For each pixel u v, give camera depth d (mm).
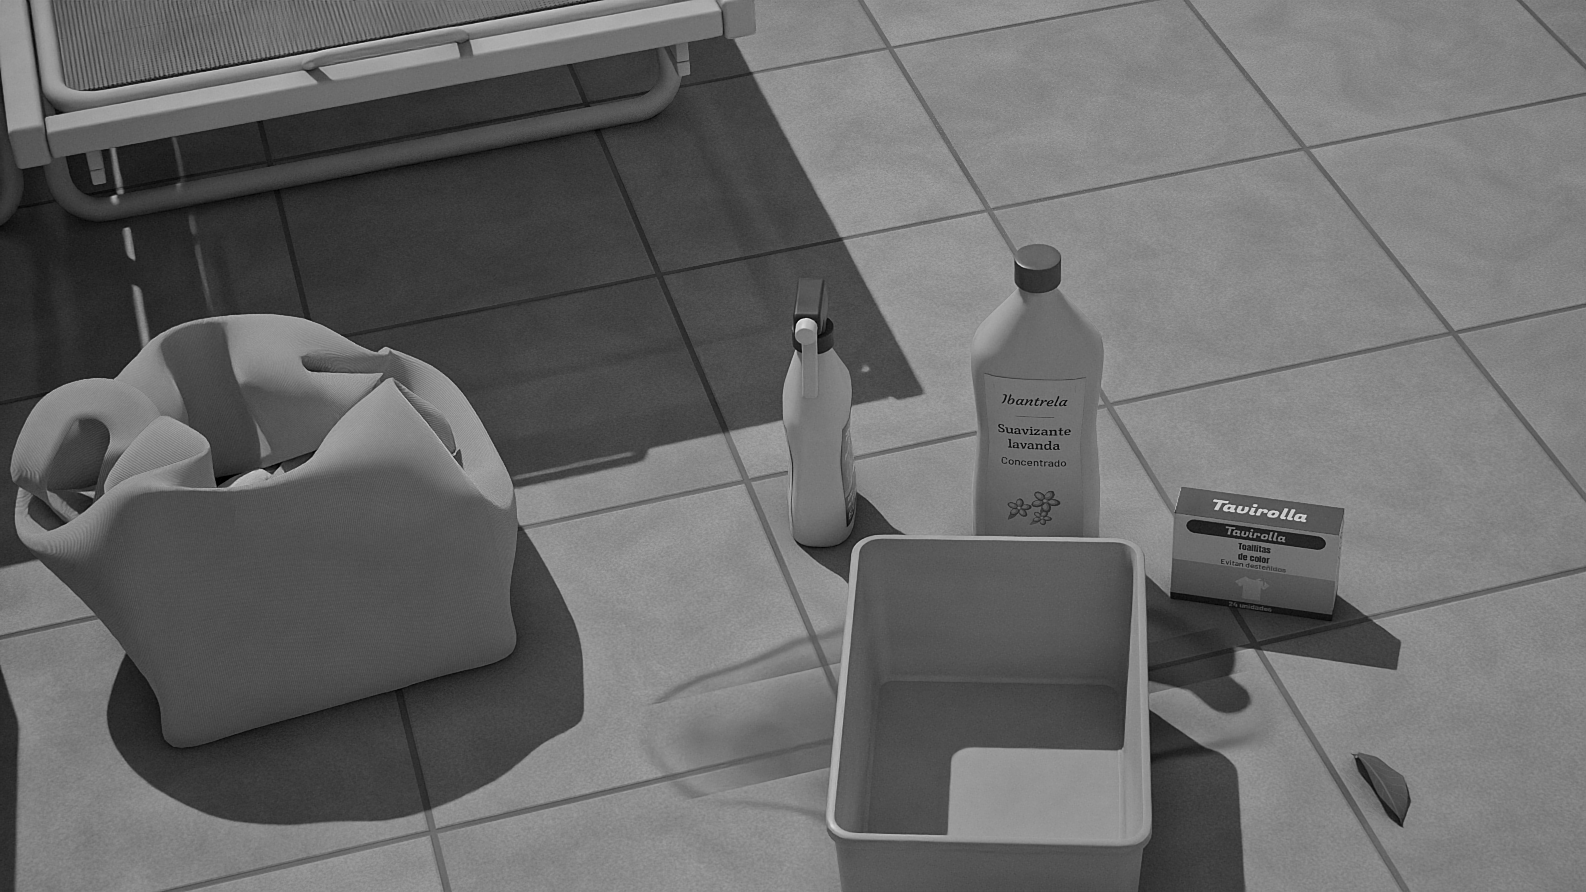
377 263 2721
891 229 2725
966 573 2156
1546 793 2095
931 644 2200
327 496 2133
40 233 2790
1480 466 2399
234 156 2887
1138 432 2458
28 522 2218
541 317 2637
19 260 2754
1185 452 2433
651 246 2722
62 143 2387
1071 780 2123
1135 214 2726
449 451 2335
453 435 2343
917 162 2817
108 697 2252
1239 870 2049
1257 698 2189
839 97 2922
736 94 2936
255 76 2434
